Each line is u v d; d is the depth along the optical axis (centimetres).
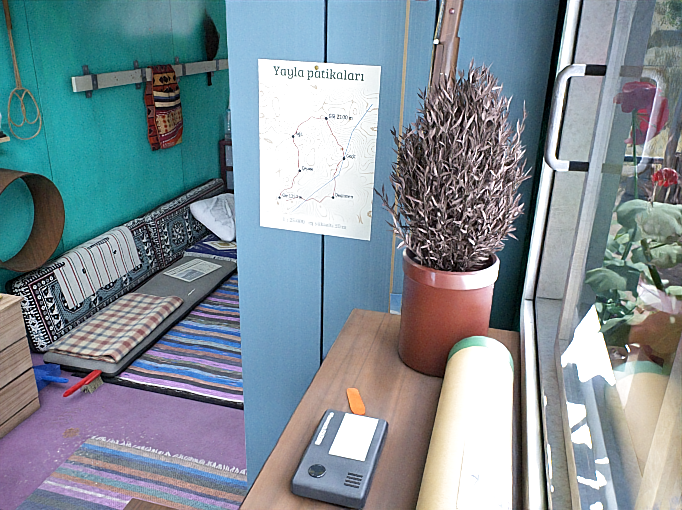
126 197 355.6
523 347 62.8
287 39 96.7
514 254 98.9
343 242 106.8
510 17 86.6
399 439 52.9
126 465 212.9
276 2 95.1
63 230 306.0
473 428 44.5
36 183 273.0
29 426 232.3
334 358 65.4
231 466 213.9
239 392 254.7
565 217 66.0
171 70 374.2
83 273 301.0
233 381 262.4
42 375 264.6
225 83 461.9
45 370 268.1
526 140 92.0
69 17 292.6
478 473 40.2
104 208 336.8
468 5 87.6
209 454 219.6
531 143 92.0
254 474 133.2
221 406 246.8
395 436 53.3
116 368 261.7
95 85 309.5
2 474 207.8
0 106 259.1
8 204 270.0
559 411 49.5
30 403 237.9
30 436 226.8
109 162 336.0
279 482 47.7
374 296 108.9
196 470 211.3
